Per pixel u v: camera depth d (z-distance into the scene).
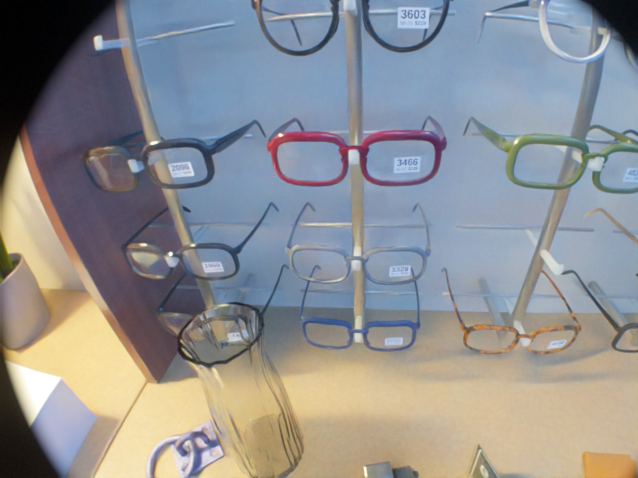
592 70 0.206
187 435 0.331
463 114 0.354
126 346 0.378
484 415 0.377
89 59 0.276
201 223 0.368
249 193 0.436
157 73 0.348
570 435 0.344
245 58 0.336
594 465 0.307
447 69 0.328
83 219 0.299
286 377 0.435
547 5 0.169
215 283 0.541
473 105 0.347
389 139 0.227
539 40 0.299
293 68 0.340
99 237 0.322
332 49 0.326
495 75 0.326
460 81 0.334
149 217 0.406
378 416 0.384
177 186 0.263
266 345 0.484
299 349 0.476
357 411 0.391
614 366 0.418
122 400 0.402
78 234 0.294
